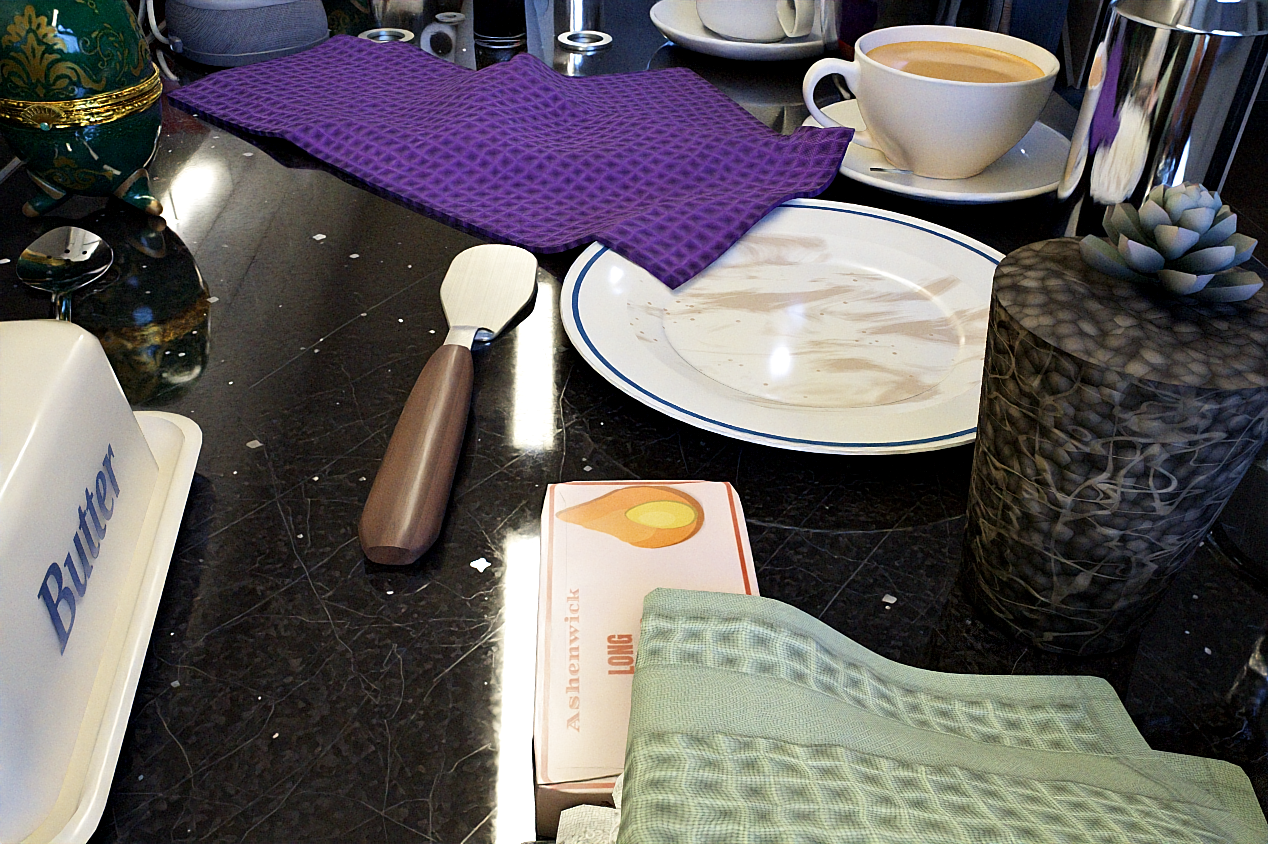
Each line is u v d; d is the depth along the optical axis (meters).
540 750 0.238
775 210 0.494
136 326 0.420
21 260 0.451
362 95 0.623
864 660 0.273
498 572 0.312
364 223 0.503
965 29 0.577
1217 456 0.241
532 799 0.250
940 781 0.216
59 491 0.261
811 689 0.247
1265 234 2.715
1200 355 0.233
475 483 0.346
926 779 0.215
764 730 0.223
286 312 0.432
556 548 0.293
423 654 0.285
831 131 0.533
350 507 0.334
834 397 0.384
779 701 0.234
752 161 0.543
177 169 0.549
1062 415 0.245
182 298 0.439
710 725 0.221
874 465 0.360
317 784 0.251
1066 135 0.631
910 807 0.202
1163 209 0.242
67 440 0.270
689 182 0.535
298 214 0.509
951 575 0.317
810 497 0.345
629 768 0.210
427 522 0.312
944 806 0.204
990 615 0.297
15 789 0.225
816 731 0.226
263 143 0.582
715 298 0.442
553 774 0.233
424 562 0.315
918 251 0.467
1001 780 0.221
